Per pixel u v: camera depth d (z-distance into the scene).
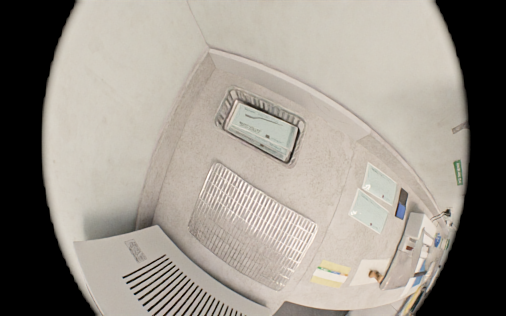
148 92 0.303
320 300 0.302
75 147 0.092
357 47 0.183
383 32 0.115
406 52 0.097
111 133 0.213
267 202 0.407
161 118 0.392
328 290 0.308
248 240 0.390
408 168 0.268
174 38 0.305
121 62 0.180
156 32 0.238
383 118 0.264
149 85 0.297
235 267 0.358
